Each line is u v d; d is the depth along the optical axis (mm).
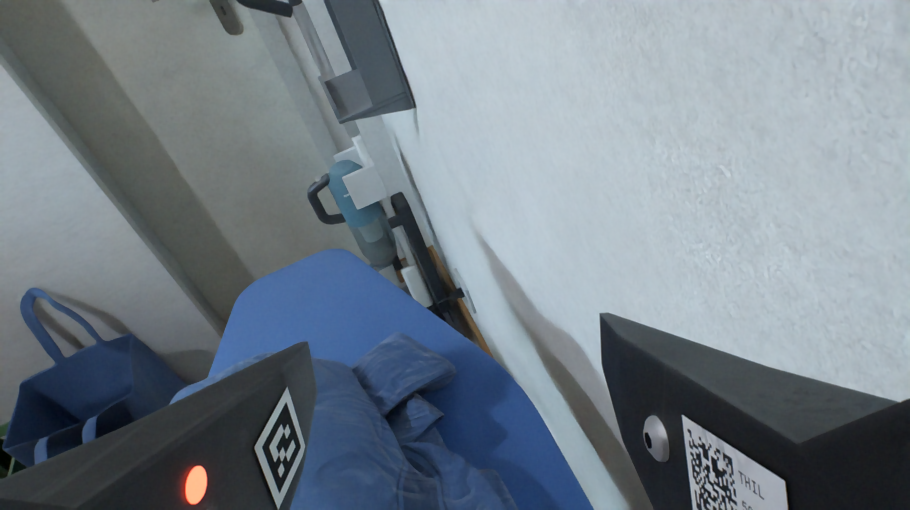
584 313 523
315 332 738
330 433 493
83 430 1510
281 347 735
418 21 656
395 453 508
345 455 480
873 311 187
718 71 207
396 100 941
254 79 1726
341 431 497
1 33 1483
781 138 192
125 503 64
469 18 465
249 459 87
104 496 61
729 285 264
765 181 209
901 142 152
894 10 139
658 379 84
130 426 78
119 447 71
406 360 581
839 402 63
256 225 1974
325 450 479
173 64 1639
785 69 178
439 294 1872
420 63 758
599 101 308
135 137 1709
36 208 1563
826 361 221
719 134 223
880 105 153
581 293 504
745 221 231
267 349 738
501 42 417
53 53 1539
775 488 59
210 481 78
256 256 2036
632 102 275
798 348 235
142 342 1752
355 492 457
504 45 413
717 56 205
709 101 220
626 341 93
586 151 355
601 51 282
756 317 254
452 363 650
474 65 512
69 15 1506
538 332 795
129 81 1627
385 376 576
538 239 566
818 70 167
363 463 479
